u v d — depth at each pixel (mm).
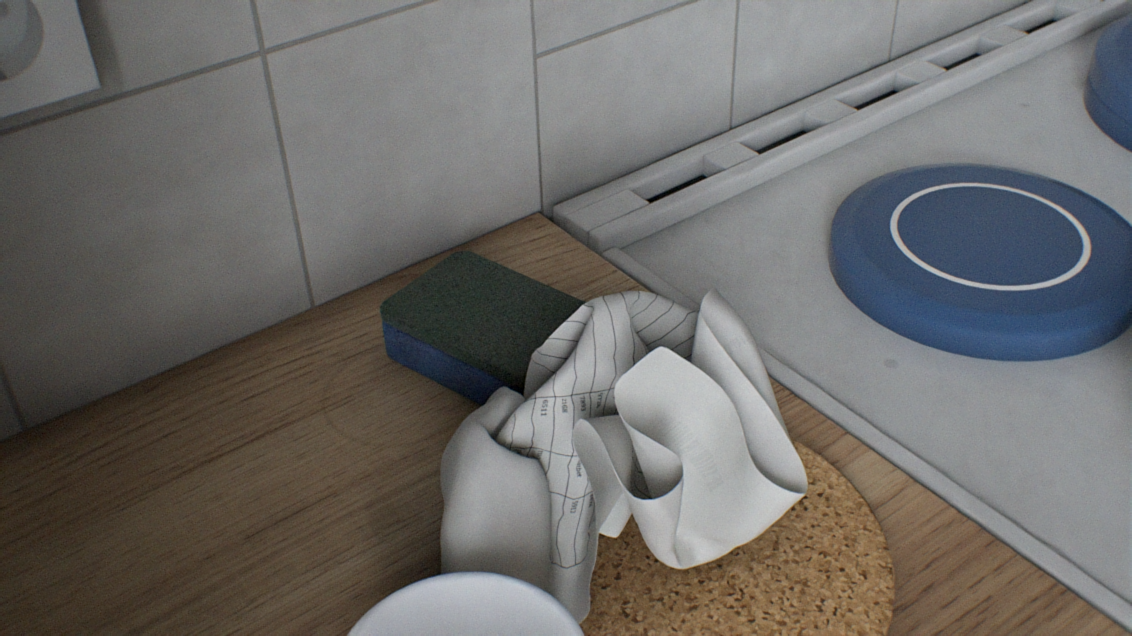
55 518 550
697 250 720
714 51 762
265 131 594
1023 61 895
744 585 497
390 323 612
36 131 526
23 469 574
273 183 611
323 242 648
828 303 678
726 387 479
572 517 501
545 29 670
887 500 549
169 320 613
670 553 463
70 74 482
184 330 621
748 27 771
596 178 752
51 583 521
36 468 575
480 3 636
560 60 688
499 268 637
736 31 765
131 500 557
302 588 516
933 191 725
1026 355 634
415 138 652
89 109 536
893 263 670
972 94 862
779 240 726
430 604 419
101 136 545
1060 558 527
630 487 461
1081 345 637
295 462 574
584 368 478
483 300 616
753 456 472
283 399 609
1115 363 635
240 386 617
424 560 526
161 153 566
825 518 524
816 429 585
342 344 642
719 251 718
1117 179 772
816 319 667
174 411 603
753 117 816
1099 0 943
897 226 698
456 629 429
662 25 724
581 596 488
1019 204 713
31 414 591
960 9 902
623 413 451
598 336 482
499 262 697
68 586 519
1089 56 903
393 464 572
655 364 448
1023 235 687
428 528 541
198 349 632
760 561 506
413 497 555
